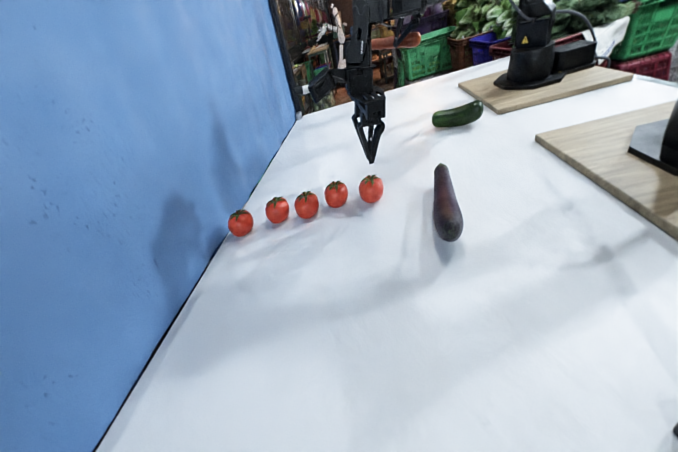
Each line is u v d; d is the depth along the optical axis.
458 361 0.292
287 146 1.053
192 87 0.585
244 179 0.764
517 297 0.331
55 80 0.329
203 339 0.409
